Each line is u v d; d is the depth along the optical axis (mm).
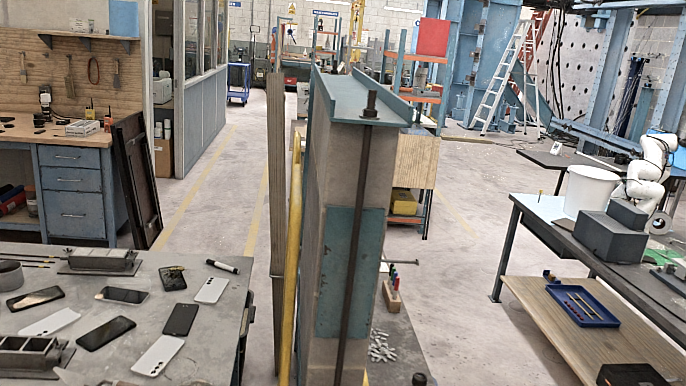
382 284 1946
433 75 9249
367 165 872
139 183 3221
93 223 2951
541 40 12406
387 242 3827
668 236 2438
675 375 2167
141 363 1095
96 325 1220
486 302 3065
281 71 12536
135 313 1292
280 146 1840
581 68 10550
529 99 9453
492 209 4877
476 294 3154
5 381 992
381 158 912
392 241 3855
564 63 11257
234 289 1468
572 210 2579
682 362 2272
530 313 2617
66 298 1319
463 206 4877
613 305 2778
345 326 986
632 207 2087
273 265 2014
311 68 8550
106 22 3196
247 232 3740
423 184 3824
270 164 1861
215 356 1161
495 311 2968
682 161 4348
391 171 923
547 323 2527
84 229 2959
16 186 3528
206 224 3804
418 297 3047
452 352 2526
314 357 1059
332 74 1647
